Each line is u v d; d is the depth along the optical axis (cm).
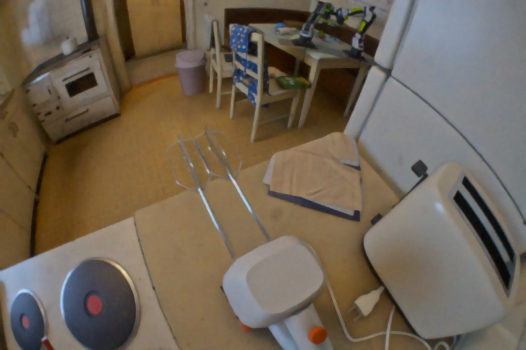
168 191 140.1
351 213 37.6
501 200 20.7
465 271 14.5
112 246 33.5
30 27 82.9
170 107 201.0
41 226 106.1
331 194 39.8
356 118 51.9
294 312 12.8
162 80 238.6
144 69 264.8
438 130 31.7
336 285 29.7
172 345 24.8
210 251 32.1
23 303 19.6
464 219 16.3
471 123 24.1
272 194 39.3
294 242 15.3
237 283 13.5
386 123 43.8
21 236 79.4
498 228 16.1
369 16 106.8
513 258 12.5
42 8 78.8
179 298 26.9
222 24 217.2
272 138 180.7
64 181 134.4
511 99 14.3
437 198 18.4
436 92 28.9
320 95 238.8
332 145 48.4
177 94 217.5
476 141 24.1
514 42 8.9
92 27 125.9
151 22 252.4
